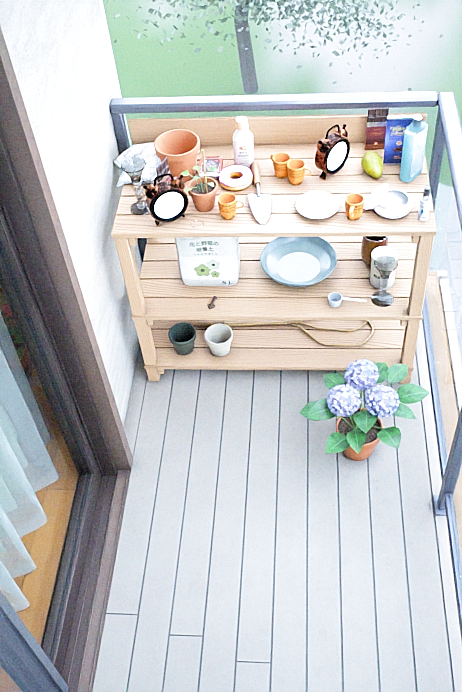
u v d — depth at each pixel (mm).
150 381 2867
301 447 2638
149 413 2772
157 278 2708
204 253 2549
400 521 2437
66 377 2206
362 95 2460
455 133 2298
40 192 1746
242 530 2451
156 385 2853
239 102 2482
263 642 2219
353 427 2543
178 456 2646
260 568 2365
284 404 2760
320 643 2207
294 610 2274
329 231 2269
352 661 2169
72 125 2135
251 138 2408
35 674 1925
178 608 2300
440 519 2433
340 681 2137
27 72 1793
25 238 1827
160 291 2663
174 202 2282
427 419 2680
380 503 2482
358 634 2217
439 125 2503
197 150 2390
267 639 2224
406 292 2587
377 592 2293
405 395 2482
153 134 2564
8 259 1813
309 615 2262
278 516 2475
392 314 2527
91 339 2136
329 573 2341
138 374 2892
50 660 2134
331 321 2874
